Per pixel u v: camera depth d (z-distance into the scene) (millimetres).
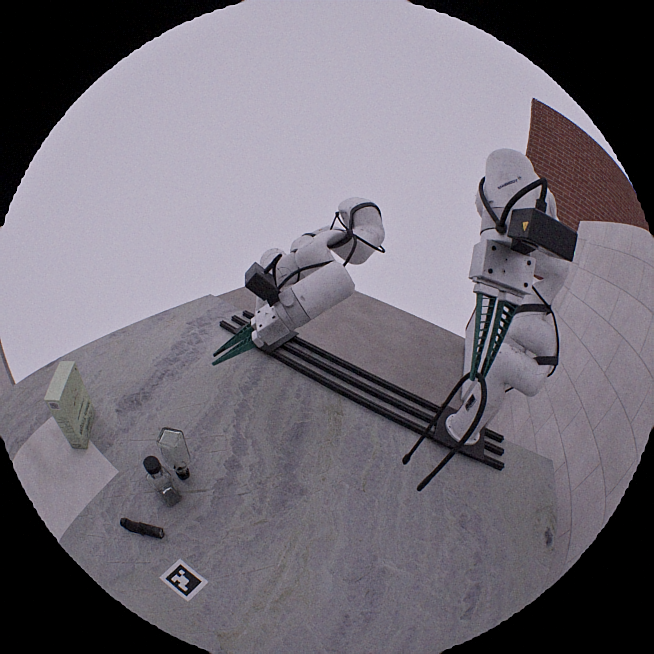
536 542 383
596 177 1790
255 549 373
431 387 2437
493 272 266
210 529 383
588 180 1930
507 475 608
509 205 208
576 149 1809
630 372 508
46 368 522
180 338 863
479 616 220
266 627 229
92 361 636
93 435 446
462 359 3064
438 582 338
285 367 869
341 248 631
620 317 671
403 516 488
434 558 394
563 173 2172
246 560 348
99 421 485
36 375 477
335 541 420
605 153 1323
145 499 383
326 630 241
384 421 748
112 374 628
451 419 750
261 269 457
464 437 273
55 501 241
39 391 444
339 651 189
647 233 315
